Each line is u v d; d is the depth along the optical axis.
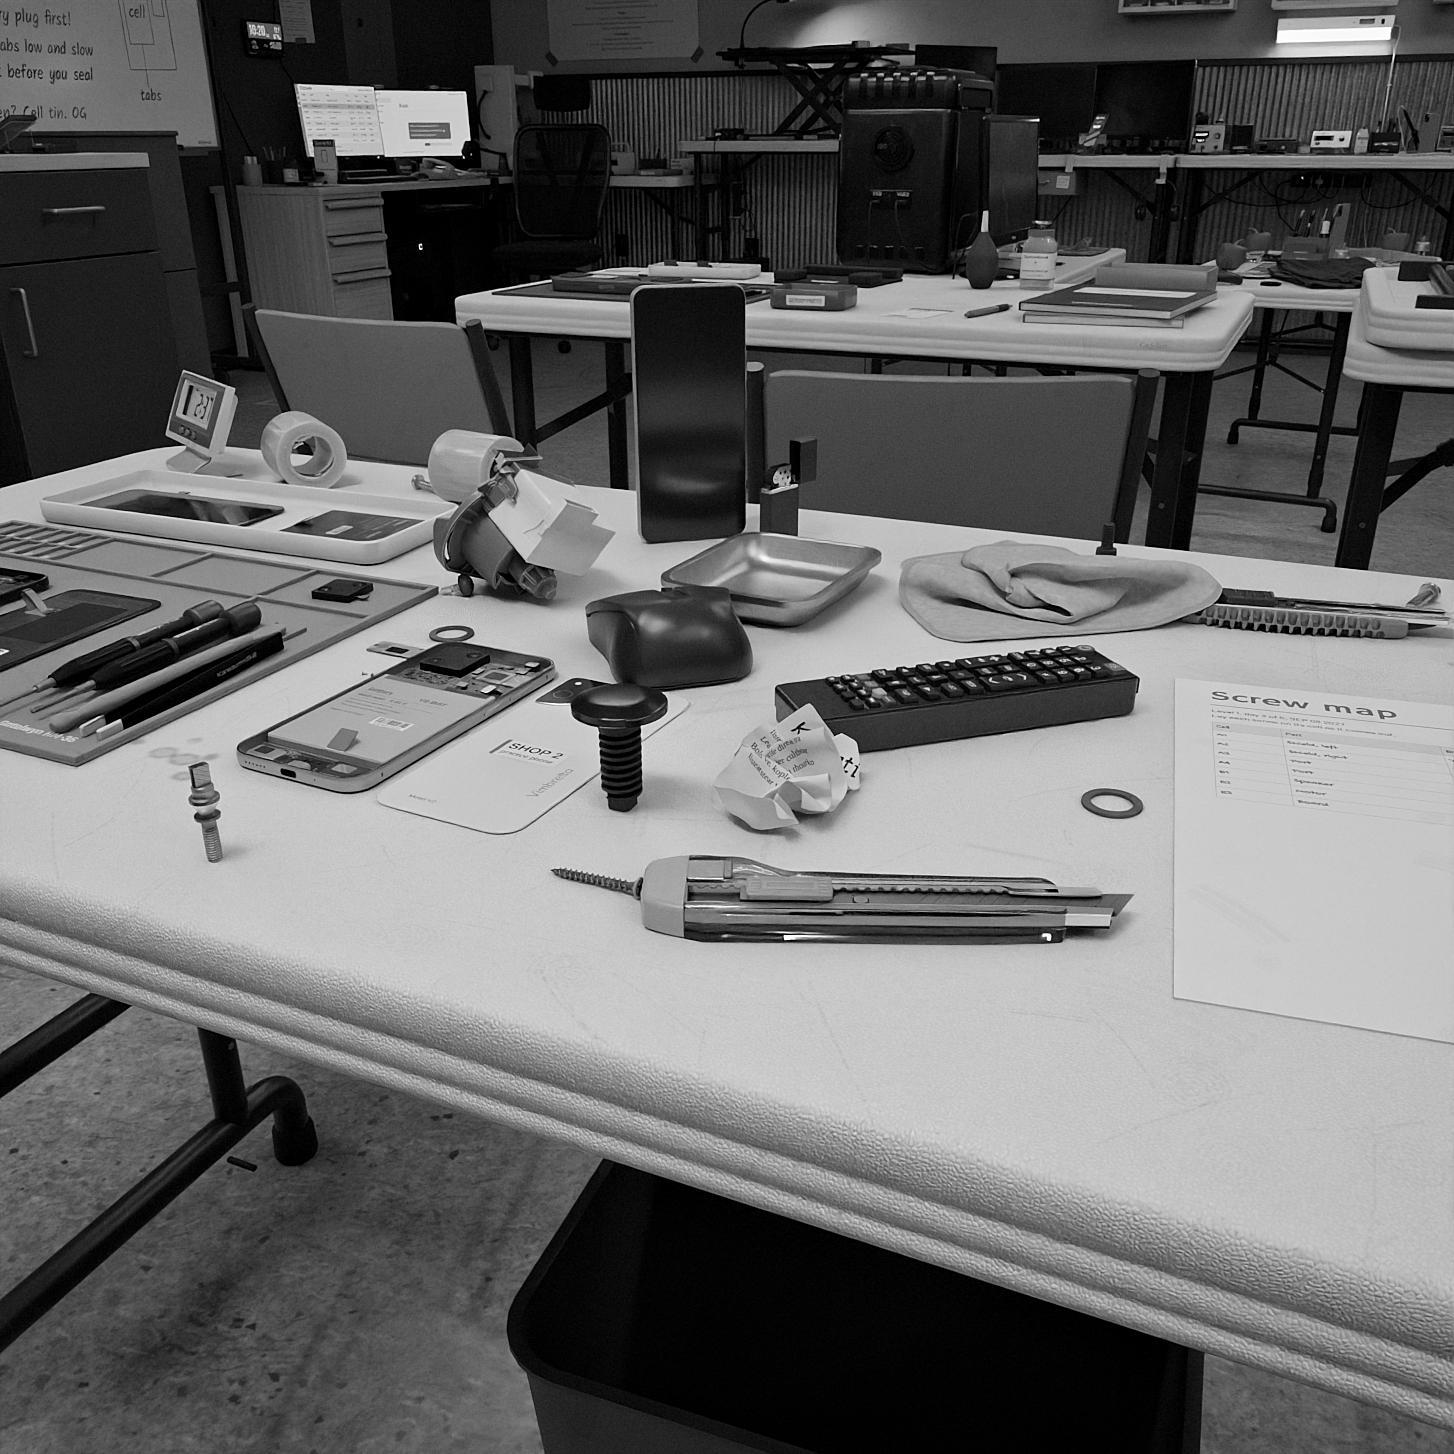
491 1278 1.263
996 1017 0.411
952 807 0.538
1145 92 6.005
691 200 7.351
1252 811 0.532
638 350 0.833
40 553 0.856
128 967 0.483
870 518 0.940
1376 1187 0.344
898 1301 0.948
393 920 0.463
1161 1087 0.380
